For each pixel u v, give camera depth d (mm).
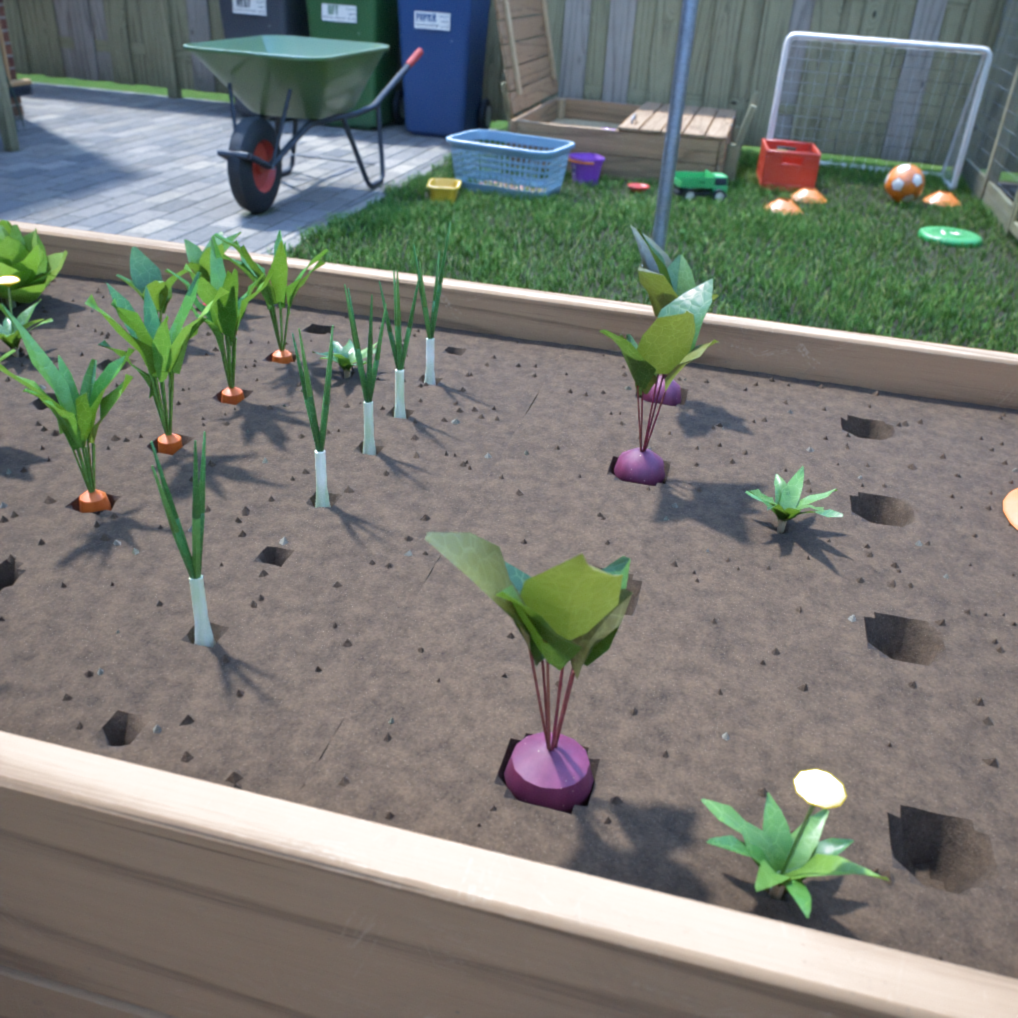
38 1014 641
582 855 580
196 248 1364
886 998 443
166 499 667
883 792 639
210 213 3846
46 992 624
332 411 1109
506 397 1176
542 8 5495
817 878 577
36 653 711
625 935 464
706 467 1041
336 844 501
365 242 3571
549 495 966
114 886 546
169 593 785
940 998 445
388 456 1021
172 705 674
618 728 679
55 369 857
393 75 5890
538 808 609
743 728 686
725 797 628
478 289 1346
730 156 4917
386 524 900
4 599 768
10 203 3798
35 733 641
